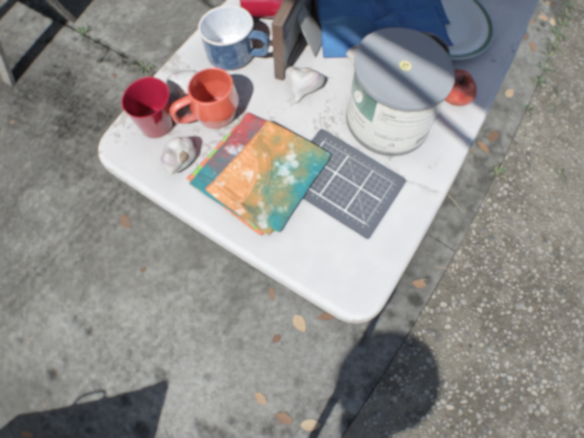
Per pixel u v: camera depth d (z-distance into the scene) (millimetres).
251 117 870
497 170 1664
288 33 833
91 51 1842
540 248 1575
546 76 1833
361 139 852
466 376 1435
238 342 1468
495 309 1508
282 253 800
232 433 1372
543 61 1858
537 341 1470
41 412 1364
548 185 1661
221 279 1533
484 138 1718
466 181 1657
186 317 1490
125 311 1491
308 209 826
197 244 1570
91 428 1357
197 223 818
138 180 841
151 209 1609
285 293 1521
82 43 1859
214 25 892
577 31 1940
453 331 1485
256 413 1394
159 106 877
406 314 1502
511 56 952
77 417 1367
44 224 1585
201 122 848
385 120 756
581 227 1607
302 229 814
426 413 1397
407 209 828
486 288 1532
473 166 1678
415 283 1533
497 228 1602
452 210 1620
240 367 1442
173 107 799
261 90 904
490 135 1721
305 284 783
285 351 1461
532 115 1762
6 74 1726
